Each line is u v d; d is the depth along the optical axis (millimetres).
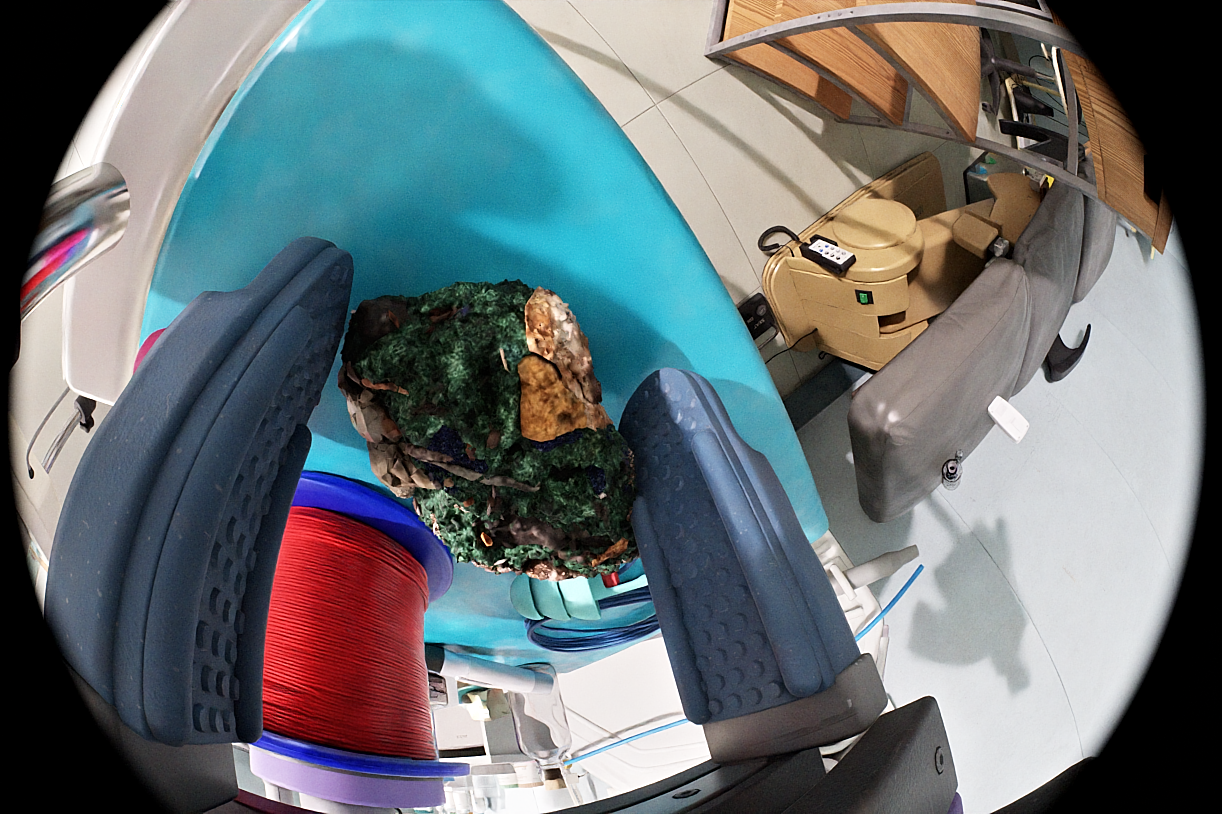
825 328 1025
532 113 54
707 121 693
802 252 848
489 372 63
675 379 80
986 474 710
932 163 778
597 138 60
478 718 199
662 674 382
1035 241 339
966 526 694
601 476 69
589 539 75
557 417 66
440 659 169
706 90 640
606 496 71
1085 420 456
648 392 88
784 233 924
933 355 451
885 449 493
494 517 67
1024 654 357
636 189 69
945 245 656
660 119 674
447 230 65
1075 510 409
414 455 60
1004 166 691
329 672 56
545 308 63
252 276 54
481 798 945
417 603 103
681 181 781
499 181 62
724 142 733
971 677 451
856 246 754
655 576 66
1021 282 364
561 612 119
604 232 73
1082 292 437
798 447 144
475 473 63
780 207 871
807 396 1291
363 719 54
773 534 53
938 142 768
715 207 840
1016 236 416
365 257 63
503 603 160
